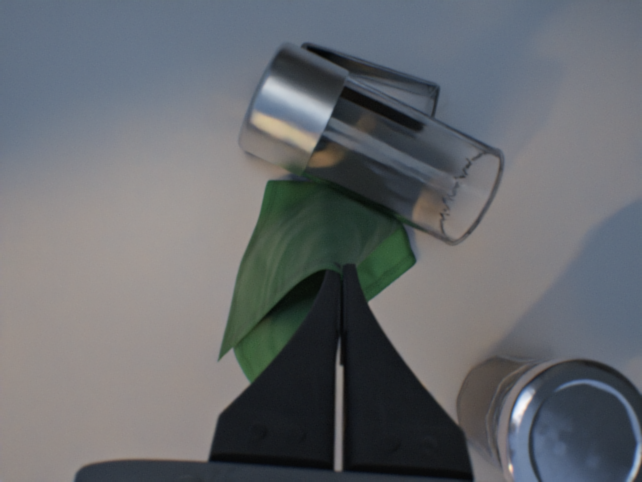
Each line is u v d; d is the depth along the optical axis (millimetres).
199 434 329
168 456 325
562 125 389
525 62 388
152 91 342
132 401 325
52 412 317
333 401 146
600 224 387
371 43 370
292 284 219
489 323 367
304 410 141
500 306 369
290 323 225
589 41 399
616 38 403
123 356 326
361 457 131
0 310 317
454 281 365
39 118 330
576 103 392
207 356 334
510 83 385
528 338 371
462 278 366
